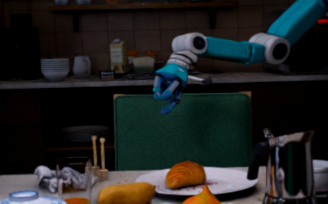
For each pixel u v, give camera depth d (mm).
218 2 3368
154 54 3416
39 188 1305
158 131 1919
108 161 3686
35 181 1374
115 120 1943
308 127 3036
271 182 991
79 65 3250
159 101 1928
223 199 1174
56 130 3543
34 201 870
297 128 3035
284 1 3616
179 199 1182
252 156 1052
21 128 2980
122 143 1936
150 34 3609
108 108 3647
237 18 3618
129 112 1931
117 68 3246
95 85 2958
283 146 971
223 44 1629
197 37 1564
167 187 1242
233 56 1651
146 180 1288
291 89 3009
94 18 3584
